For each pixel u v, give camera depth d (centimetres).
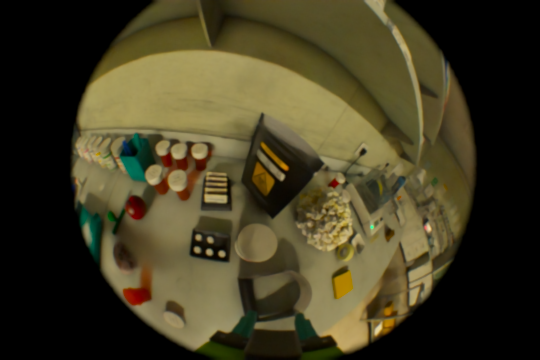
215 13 6.3
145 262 8.2
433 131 27.3
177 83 18.9
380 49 5.9
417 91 6.5
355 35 6.7
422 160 148.7
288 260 22.9
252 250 16.4
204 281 13.1
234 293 13.5
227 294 12.8
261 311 11.3
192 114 26.8
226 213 26.6
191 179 28.6
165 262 11.6
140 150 16.3
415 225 114.3
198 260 16.0
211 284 13.2
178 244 16.2
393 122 35.7
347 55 14.8
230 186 32.1
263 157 22.5
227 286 14.2
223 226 24.0
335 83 27.5
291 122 36.1
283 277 19.3
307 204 27.4
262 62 21.5
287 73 24.6
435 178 98.9
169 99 21.0
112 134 14.2
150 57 9.1
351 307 11.4
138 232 11.6
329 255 26.2
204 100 25.2
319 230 21.9
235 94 26.4
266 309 12.0
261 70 23.1
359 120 39.3
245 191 33.3
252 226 19.7
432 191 101.0
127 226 10.0
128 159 13.5
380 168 82.1
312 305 13.7
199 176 30.4
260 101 29.4
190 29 9.3
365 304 43.7
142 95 15.5
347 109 35.0
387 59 6.7
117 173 14.4
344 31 7.3
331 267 23.2
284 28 14.0
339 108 34.4
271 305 13.0
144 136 23.6
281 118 34.5
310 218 23.6
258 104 29.9
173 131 27.5
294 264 22.4
